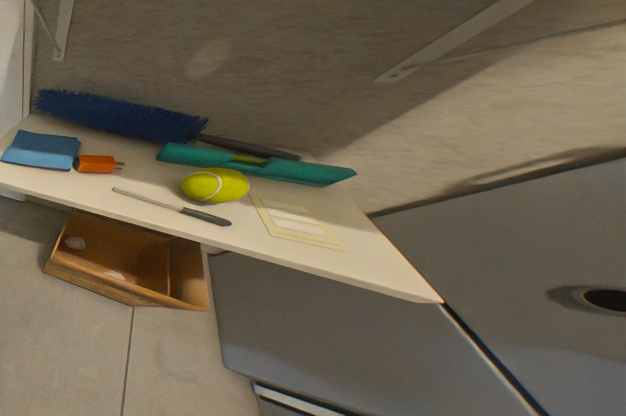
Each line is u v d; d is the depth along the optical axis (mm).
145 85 389
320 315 411
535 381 228
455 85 257
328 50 272
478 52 207
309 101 320
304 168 291
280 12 261
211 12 283
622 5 187
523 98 246
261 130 378
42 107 446
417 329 307
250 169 320
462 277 294
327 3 243
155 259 627
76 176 337
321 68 287
